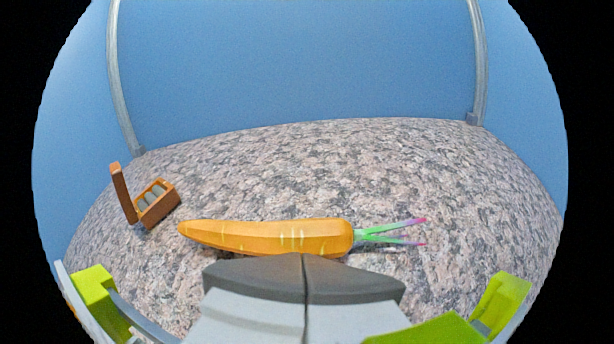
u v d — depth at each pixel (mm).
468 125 282
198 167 252
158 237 138
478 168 159
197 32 232
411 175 175
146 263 109
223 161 255
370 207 149
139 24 175
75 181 143
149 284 90
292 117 343
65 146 103
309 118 343
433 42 218
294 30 245
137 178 260
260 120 348
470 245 87
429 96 291
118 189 106
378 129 283
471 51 195
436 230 112
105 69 191
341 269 56
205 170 241
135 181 251
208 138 356
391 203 148
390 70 274
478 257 75
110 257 102
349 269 56
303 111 335
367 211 146
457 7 133
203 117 342
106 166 263
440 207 130
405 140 242
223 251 127
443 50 221
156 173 262
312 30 244
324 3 209
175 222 157
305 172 206
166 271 106
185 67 274
